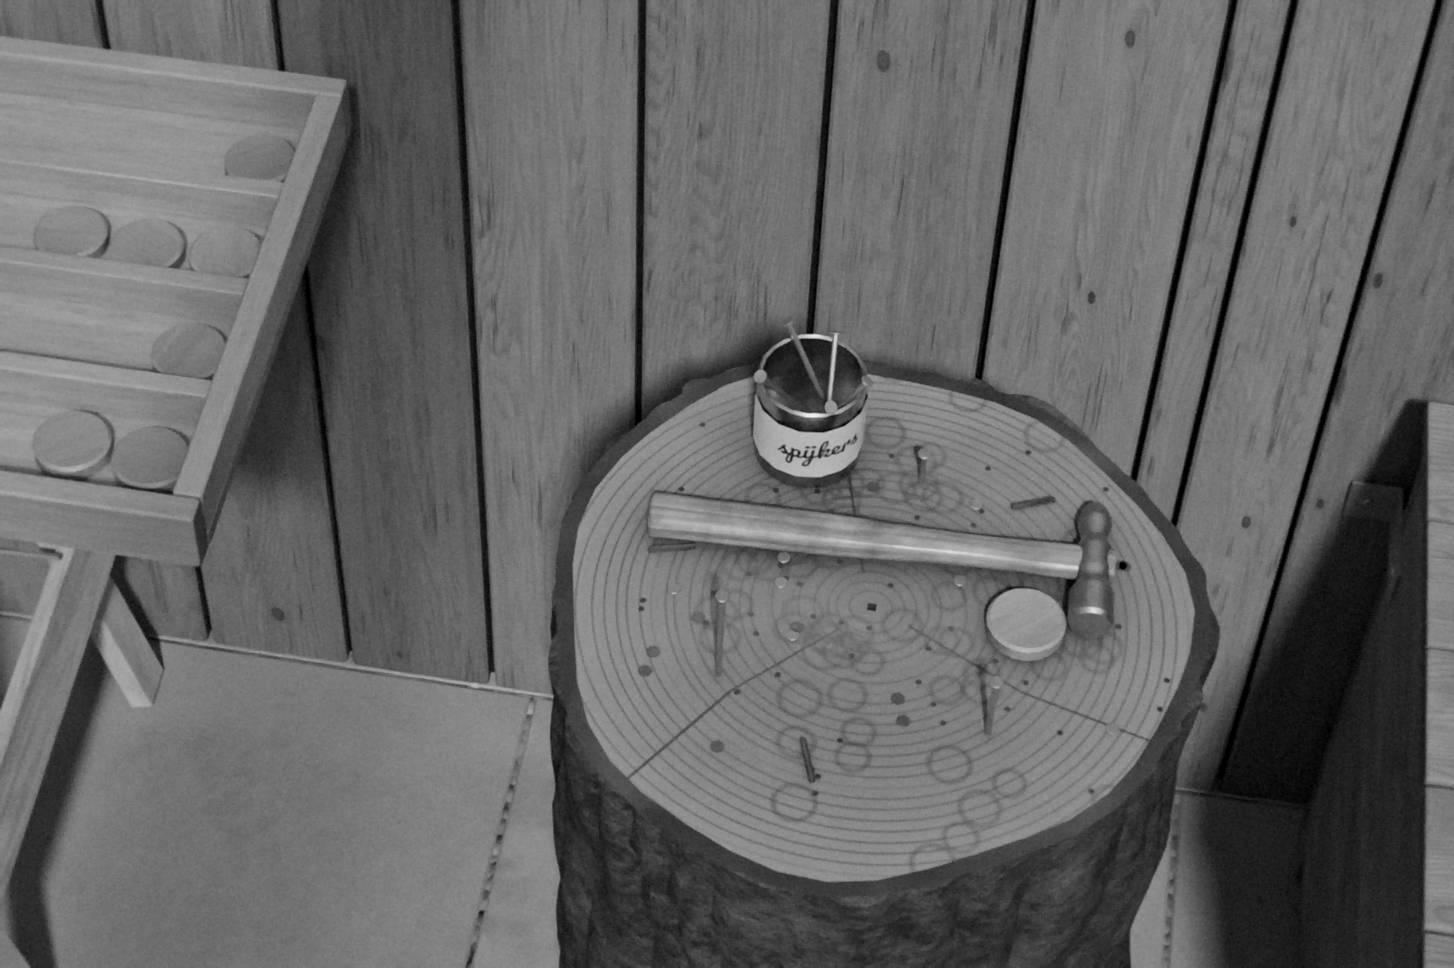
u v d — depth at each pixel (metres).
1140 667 1.877
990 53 2.023
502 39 2.086
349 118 2.102
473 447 2.445
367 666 2.713
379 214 2.244
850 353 1.943
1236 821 2.636
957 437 1.996
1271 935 2.560
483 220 2.232
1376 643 2.315
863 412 1.938
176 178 2.019
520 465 2.451
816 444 1.925
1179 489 2.367
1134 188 2.098
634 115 2.124
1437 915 1.880
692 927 1.841
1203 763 2.620
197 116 2.107
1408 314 2.151
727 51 2.060
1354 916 2.228
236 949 2.523
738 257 2.219
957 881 1.777
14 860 2.359
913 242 2.177
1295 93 2.004
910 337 2.257
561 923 2.147
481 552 2.557
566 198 2.199
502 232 2.239
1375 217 2.104
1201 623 1.901
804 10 2.020
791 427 1.917
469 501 2.499
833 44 2.062
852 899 1.761
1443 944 1.866
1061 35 1.999
